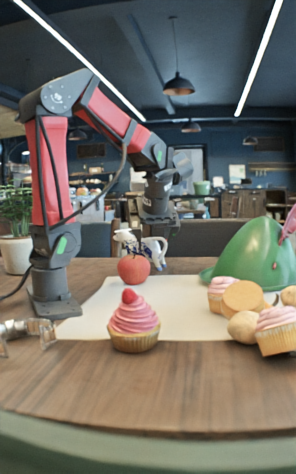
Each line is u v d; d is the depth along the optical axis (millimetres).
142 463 109
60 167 601
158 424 271
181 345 437
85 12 2789
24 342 452
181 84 3453
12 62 4546
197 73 5643
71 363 393
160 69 5430
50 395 320
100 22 3539
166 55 4763
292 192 9793
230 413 279
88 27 3655
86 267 934
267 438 250
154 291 689
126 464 110
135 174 10494
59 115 573
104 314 565
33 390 328
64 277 619
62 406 301
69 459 115
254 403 291
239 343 430
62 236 595
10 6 2791
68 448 118
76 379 355
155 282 755
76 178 10821
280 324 357
